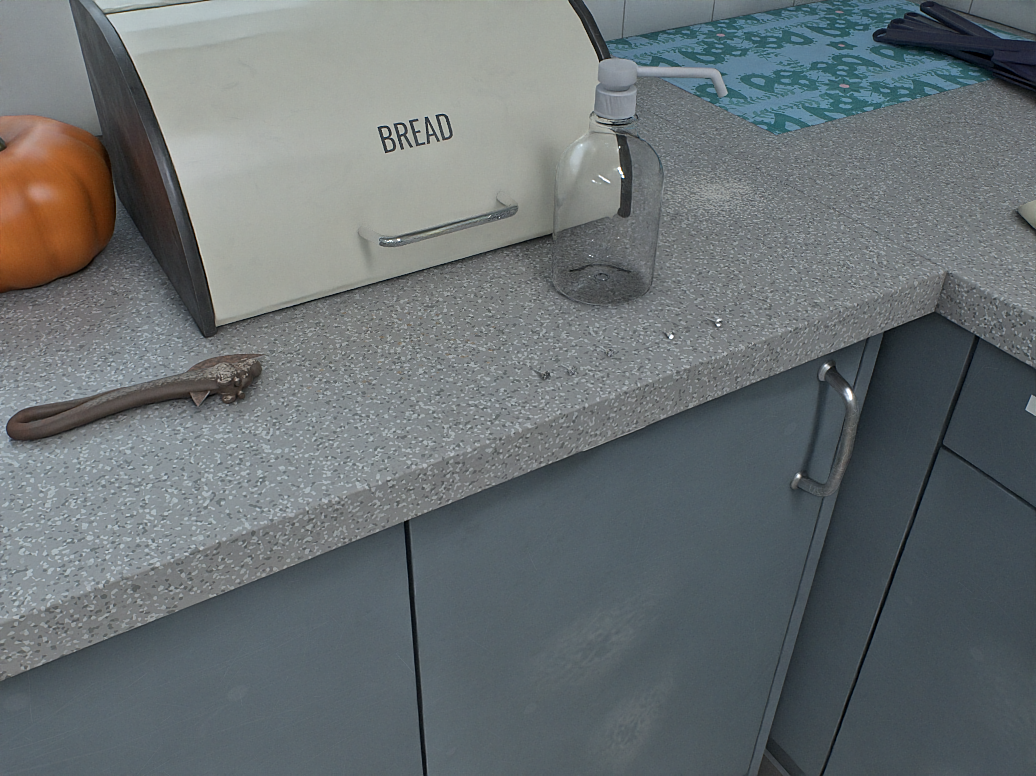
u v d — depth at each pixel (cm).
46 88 94.0
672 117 104.8
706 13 131.2
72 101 95.8
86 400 62.6
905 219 86.2
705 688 106.1
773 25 131.4
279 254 70.4
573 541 78.6
